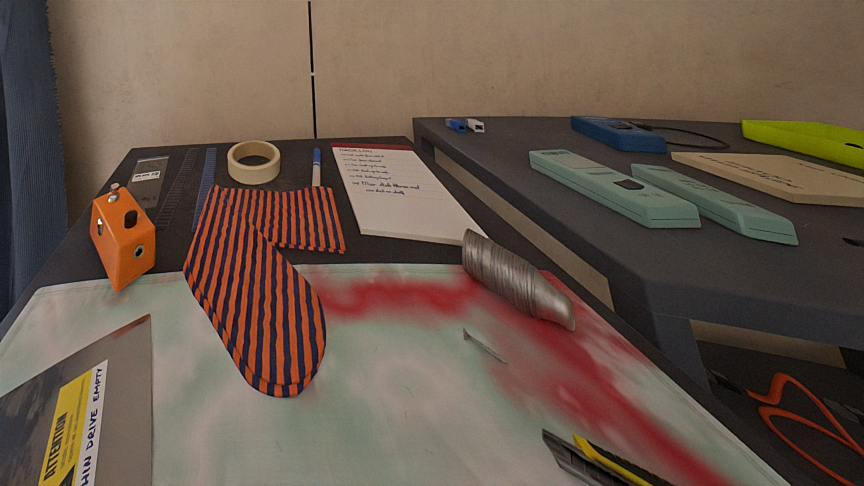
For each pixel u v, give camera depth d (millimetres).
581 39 695
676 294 320
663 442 236
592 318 297
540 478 214
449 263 337
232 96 686
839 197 452
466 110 692
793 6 698
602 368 265
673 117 697
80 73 682
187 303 300
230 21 686
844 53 699
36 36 560
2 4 528
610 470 213
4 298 588
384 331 274
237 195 441
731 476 230
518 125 622
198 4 685
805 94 699
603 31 695
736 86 698
